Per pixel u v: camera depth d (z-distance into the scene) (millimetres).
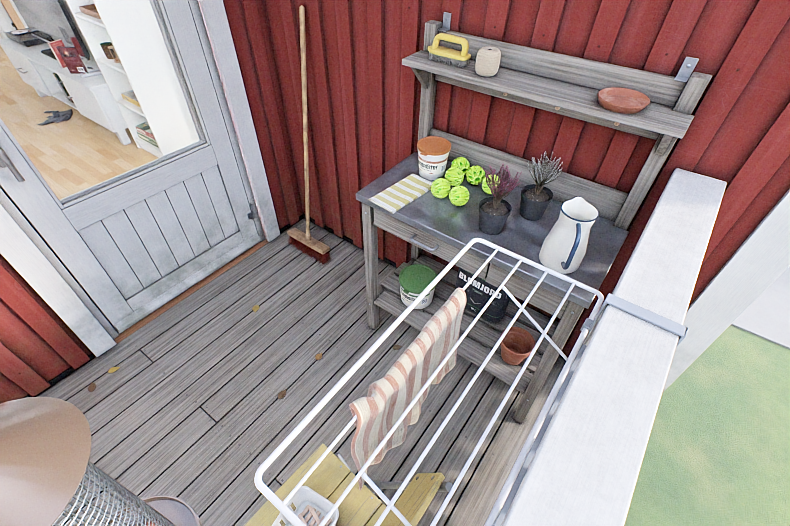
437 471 1654
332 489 1187
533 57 1305
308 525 1121
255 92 2097
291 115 2282
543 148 1500
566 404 700
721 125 1157
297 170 2553
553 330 1866
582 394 714
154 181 1895
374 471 1651
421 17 1505
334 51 1841
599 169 1422
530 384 1596
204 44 1816
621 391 719
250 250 2571
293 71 2043
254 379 1937
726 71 1072
